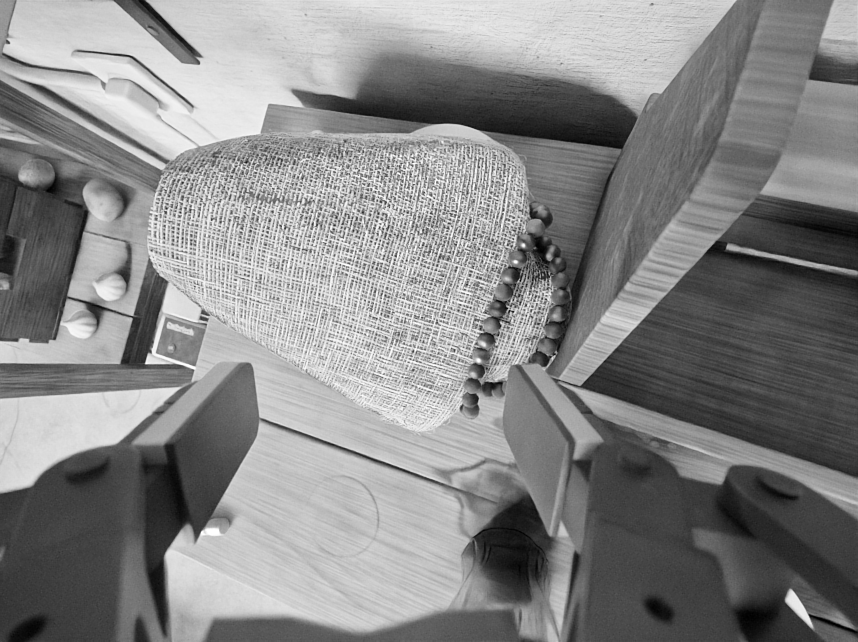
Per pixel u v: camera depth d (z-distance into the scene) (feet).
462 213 0.744
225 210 0.701
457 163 0.744
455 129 0.981
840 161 0.282
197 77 1.338
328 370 0.841
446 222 0.747
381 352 0.810
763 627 0.190
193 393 0.262
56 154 3.087
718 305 0.869
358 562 1.044
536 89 0.962
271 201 0.710
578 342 0.571
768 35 0.250
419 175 0.739
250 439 0.325
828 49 0.680
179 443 0.216
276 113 1.202
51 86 1.763
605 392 0.909
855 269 0.781
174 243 0.706
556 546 0.936
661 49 0.765
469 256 0.757
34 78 1.571
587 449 0.229
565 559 0.930
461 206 0.747
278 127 1.197
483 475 0.983
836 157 0.281
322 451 1.090
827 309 0.822
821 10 0.245
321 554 1.069
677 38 0.733
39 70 1.558
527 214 0.751
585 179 0.980
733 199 0.268
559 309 0.748
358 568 1.043
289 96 1.300
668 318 0.889
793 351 0.831
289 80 1.207
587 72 0.868
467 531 0.983
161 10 1.041
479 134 0.966
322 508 1.078
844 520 0.172
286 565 1.090
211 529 1.102
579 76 0.886
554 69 0.885
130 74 1.367
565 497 0.241
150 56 1.285
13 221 2.363
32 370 1.996
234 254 0.726
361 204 0.731
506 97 1.020
